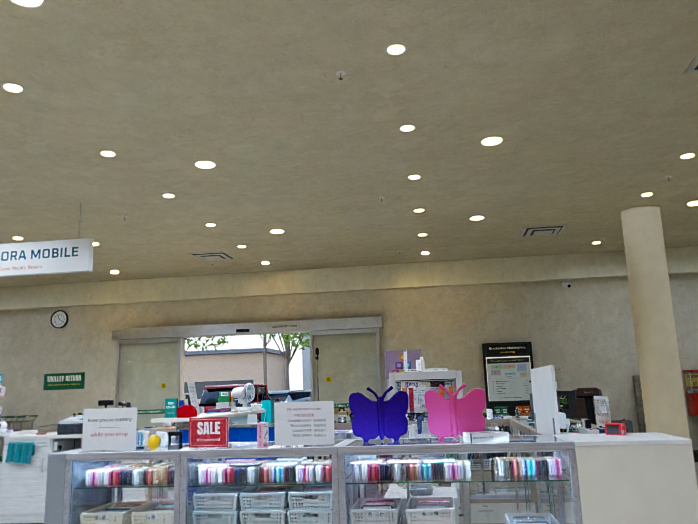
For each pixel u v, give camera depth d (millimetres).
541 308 11003
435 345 11134
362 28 3921
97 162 5992
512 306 11076
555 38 4113
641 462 2887
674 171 6821
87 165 6060
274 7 3679
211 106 4909
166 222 8130
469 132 5581
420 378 4347
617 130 5653
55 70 4301
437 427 3331
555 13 3836
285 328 11397
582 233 9505
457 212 8126
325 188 6983
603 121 5448
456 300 11226
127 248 9470
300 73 4447
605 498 2880
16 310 12339
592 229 9277
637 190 7454
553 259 10988
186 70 4355
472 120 5331
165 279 11890
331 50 4162
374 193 7221
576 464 2923
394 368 11146
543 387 3799
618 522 2855
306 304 11581
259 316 11660
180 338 11697
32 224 8016
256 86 4614
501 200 7665
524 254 10892
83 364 11953
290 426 3199
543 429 3900
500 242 9915
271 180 6660
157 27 3840
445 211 8060
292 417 3207
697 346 10553
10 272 7119
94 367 11913
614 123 5498
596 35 4096
